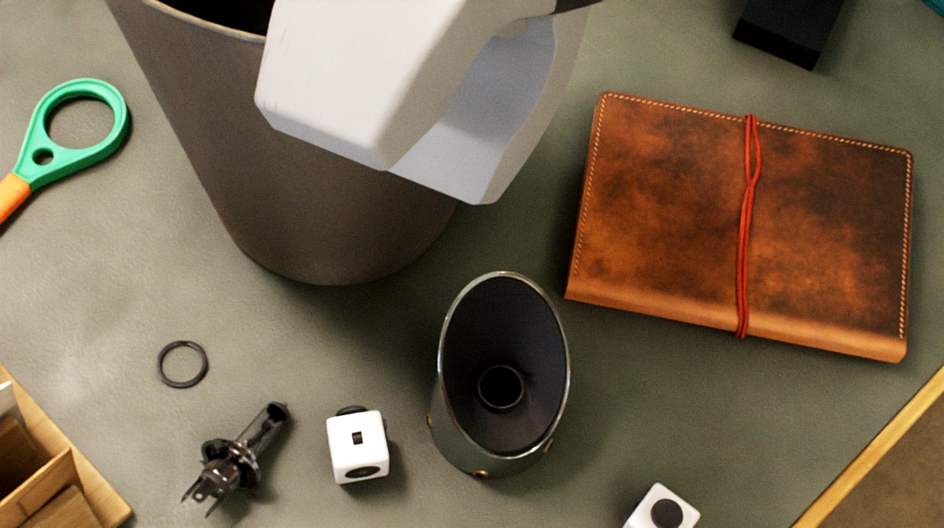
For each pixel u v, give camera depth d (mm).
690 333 911
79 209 912
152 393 861
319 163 737
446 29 473
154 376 866
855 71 1016
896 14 1042
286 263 877
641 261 905
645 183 932
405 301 903
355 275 887
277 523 832
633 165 937
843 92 1006
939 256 953
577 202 947
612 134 946
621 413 882
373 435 822
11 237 899
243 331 884
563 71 539
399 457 856
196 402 861
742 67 1008
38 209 909
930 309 934
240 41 633
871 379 908
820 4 1008
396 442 861
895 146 990
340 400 869
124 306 884
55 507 734
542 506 851
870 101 1005
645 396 889
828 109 999
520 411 828
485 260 921
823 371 907
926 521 1713
